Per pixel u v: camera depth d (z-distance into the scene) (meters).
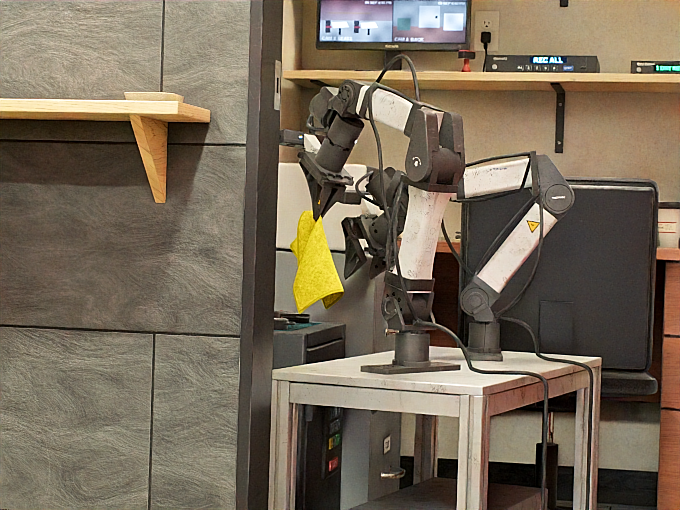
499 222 3.365
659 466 3.814
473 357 3.017
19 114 2.401
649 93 4.371
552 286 3.367
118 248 2.490
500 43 4.457
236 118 2.447
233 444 2.455
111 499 2.498
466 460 2.535
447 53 4.489
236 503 2.448
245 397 2.443
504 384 2.622
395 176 3.099
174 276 2.471
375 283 3.408
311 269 2.930
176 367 2.473
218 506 2.461
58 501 2.517
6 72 2.527
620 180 3.358
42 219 2.517
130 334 2.488
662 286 4.331
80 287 2.505
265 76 2.459
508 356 3.144
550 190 3.055
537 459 3.636
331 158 2.917
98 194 2.496
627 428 4.395
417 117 2.691
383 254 3.152
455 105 4.486
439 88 4.448
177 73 2.467
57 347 2.514
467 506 2.542
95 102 2.316
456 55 4.483
